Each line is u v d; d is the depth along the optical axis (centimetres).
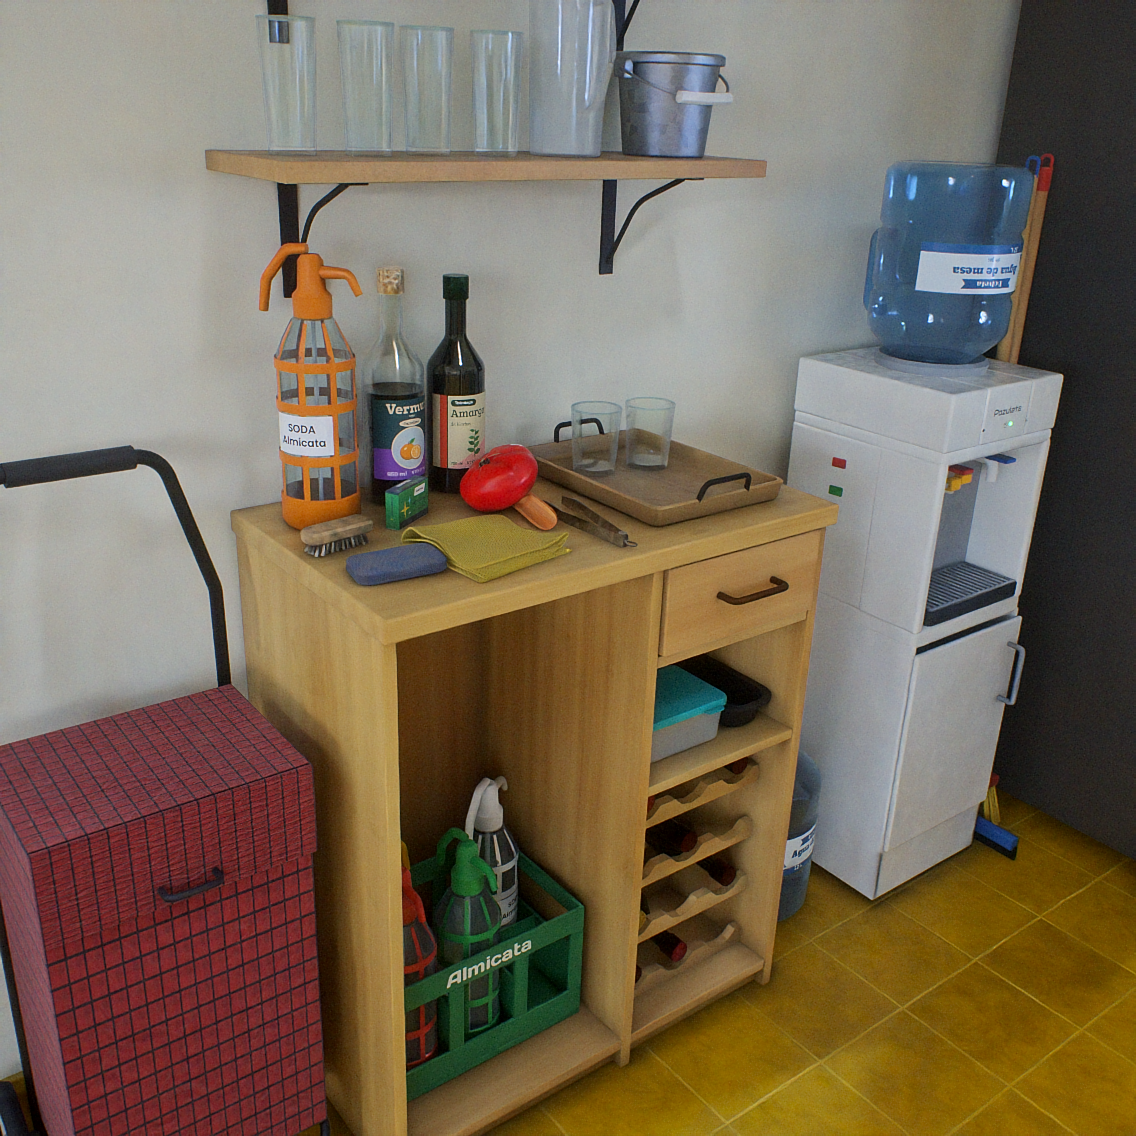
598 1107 170.0
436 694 181.9
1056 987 196.7
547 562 138.6
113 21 125.6
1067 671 227.7
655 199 178.4
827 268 206.9
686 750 169.3
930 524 187.2
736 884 190.9
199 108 133.9
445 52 149.9
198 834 125.1
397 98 148.0
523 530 145.1
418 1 145.6
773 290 200.4
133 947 126.0
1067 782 232.7
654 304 185.1
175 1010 132.1
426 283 159.0
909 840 215.6
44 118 124.6
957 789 218.1
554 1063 170.4
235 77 135.2
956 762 214.5
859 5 191.3
